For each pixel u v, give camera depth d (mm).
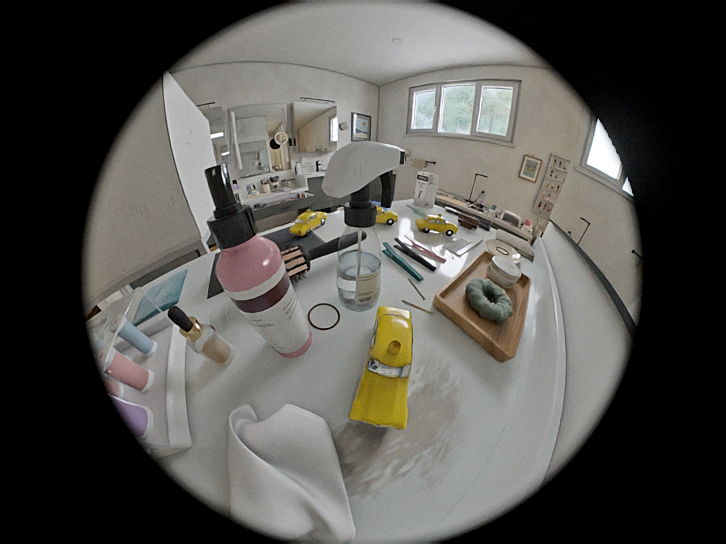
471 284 219
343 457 79
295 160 1808
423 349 164
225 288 78
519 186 1104
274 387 123
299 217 361
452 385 127
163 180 206
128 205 147
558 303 132
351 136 2045
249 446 60
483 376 129
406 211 577
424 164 1874
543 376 82
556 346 89
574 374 52
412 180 2236
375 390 101
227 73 572
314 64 981
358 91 1576
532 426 51
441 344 168
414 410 112
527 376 107
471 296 202
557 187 742
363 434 96
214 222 59
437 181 587
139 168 131
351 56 882
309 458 69
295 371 140
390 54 816
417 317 201
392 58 887
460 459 68
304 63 925
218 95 698
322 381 135
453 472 59
